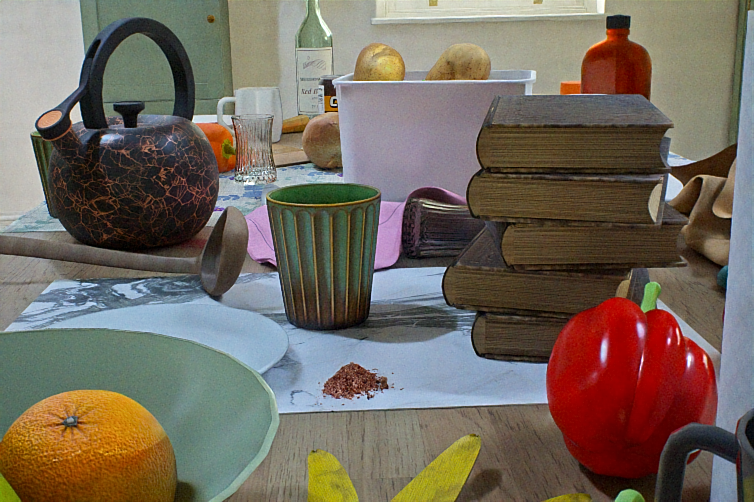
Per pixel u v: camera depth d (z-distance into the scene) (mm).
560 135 599
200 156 946
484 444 518
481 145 609
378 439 526
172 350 469
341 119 1072
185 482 416
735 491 411
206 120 1916
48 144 1065
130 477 371
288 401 577
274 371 625
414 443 521
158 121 997
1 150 4573
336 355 651
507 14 4649
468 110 1037
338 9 4473
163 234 934
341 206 666
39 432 374
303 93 1847
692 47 4589
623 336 464
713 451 339
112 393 398
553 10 4654
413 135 1056
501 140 606
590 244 614
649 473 465
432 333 690
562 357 482
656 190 662
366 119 1059
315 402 575
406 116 1050
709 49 4595
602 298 610
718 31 4575
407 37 4520
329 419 553
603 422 450
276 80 4544
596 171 597
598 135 595
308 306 695
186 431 438
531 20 4502
